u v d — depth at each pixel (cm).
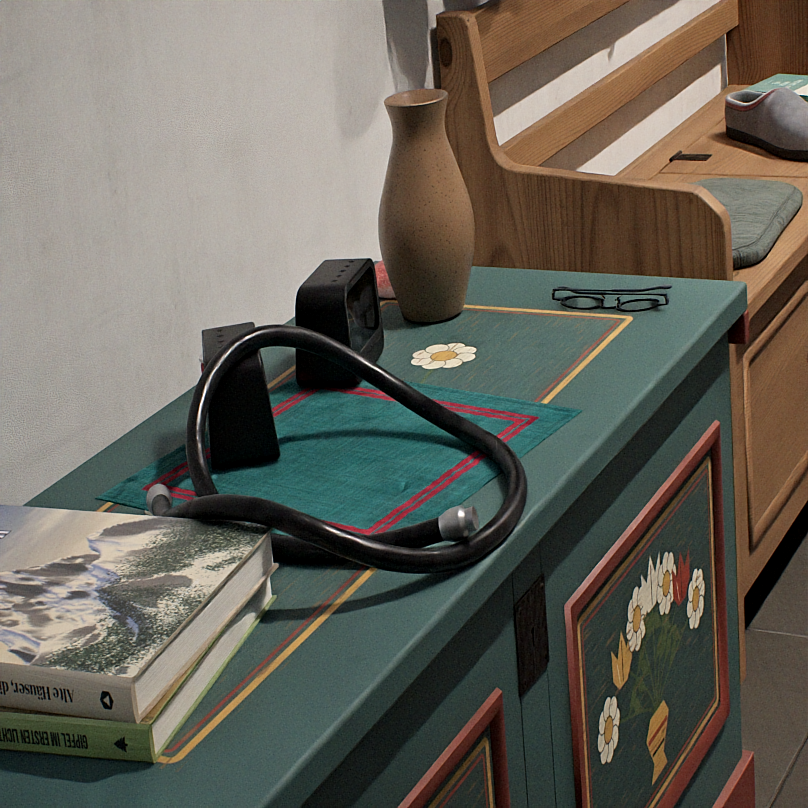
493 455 174.2
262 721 137.8
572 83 308.1
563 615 177.2
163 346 211.3
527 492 166.5
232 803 128.3
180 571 147.3
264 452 180.6
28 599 145.8
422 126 207.5
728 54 370.7
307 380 197.7
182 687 139.1
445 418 180.5
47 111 191.0
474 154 264.2
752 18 366.2
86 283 198.3
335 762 136.3
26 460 191.3
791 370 283.9
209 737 136.5
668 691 204.4
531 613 170.1
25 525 158.9
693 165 321.3
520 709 169.7
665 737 204.5
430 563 153.6
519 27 277.8
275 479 177.9
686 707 210.1
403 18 256.1
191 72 212.9
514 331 207.8
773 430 277.5
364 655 145.1
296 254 235.2
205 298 218.1
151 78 206.3
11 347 188.2
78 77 195.0
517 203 263.0
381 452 180.8
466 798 160.7
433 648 149.2
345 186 245.0
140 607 142.4
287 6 230.0
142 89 205.0
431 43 263.7
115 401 204.0
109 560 150.6
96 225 199.2
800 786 242.3
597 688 185.9
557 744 177.9
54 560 151.8
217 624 145.0
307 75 235.0
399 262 210.3
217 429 179.2
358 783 143.7
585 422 182.0
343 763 141.4
